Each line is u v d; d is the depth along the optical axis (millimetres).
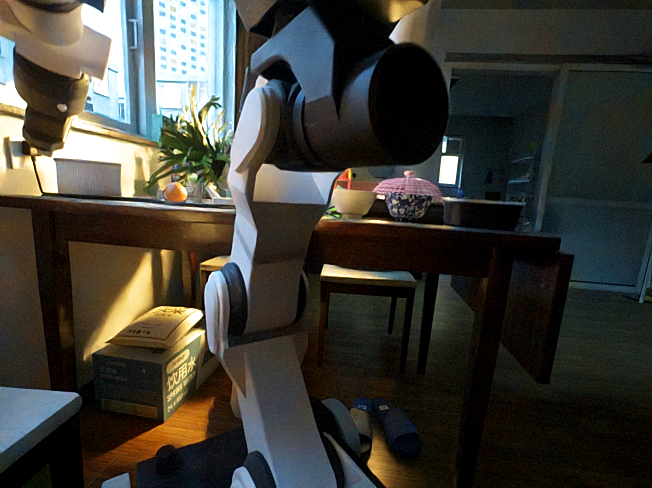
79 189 832
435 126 334
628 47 2951
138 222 809
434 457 1016
